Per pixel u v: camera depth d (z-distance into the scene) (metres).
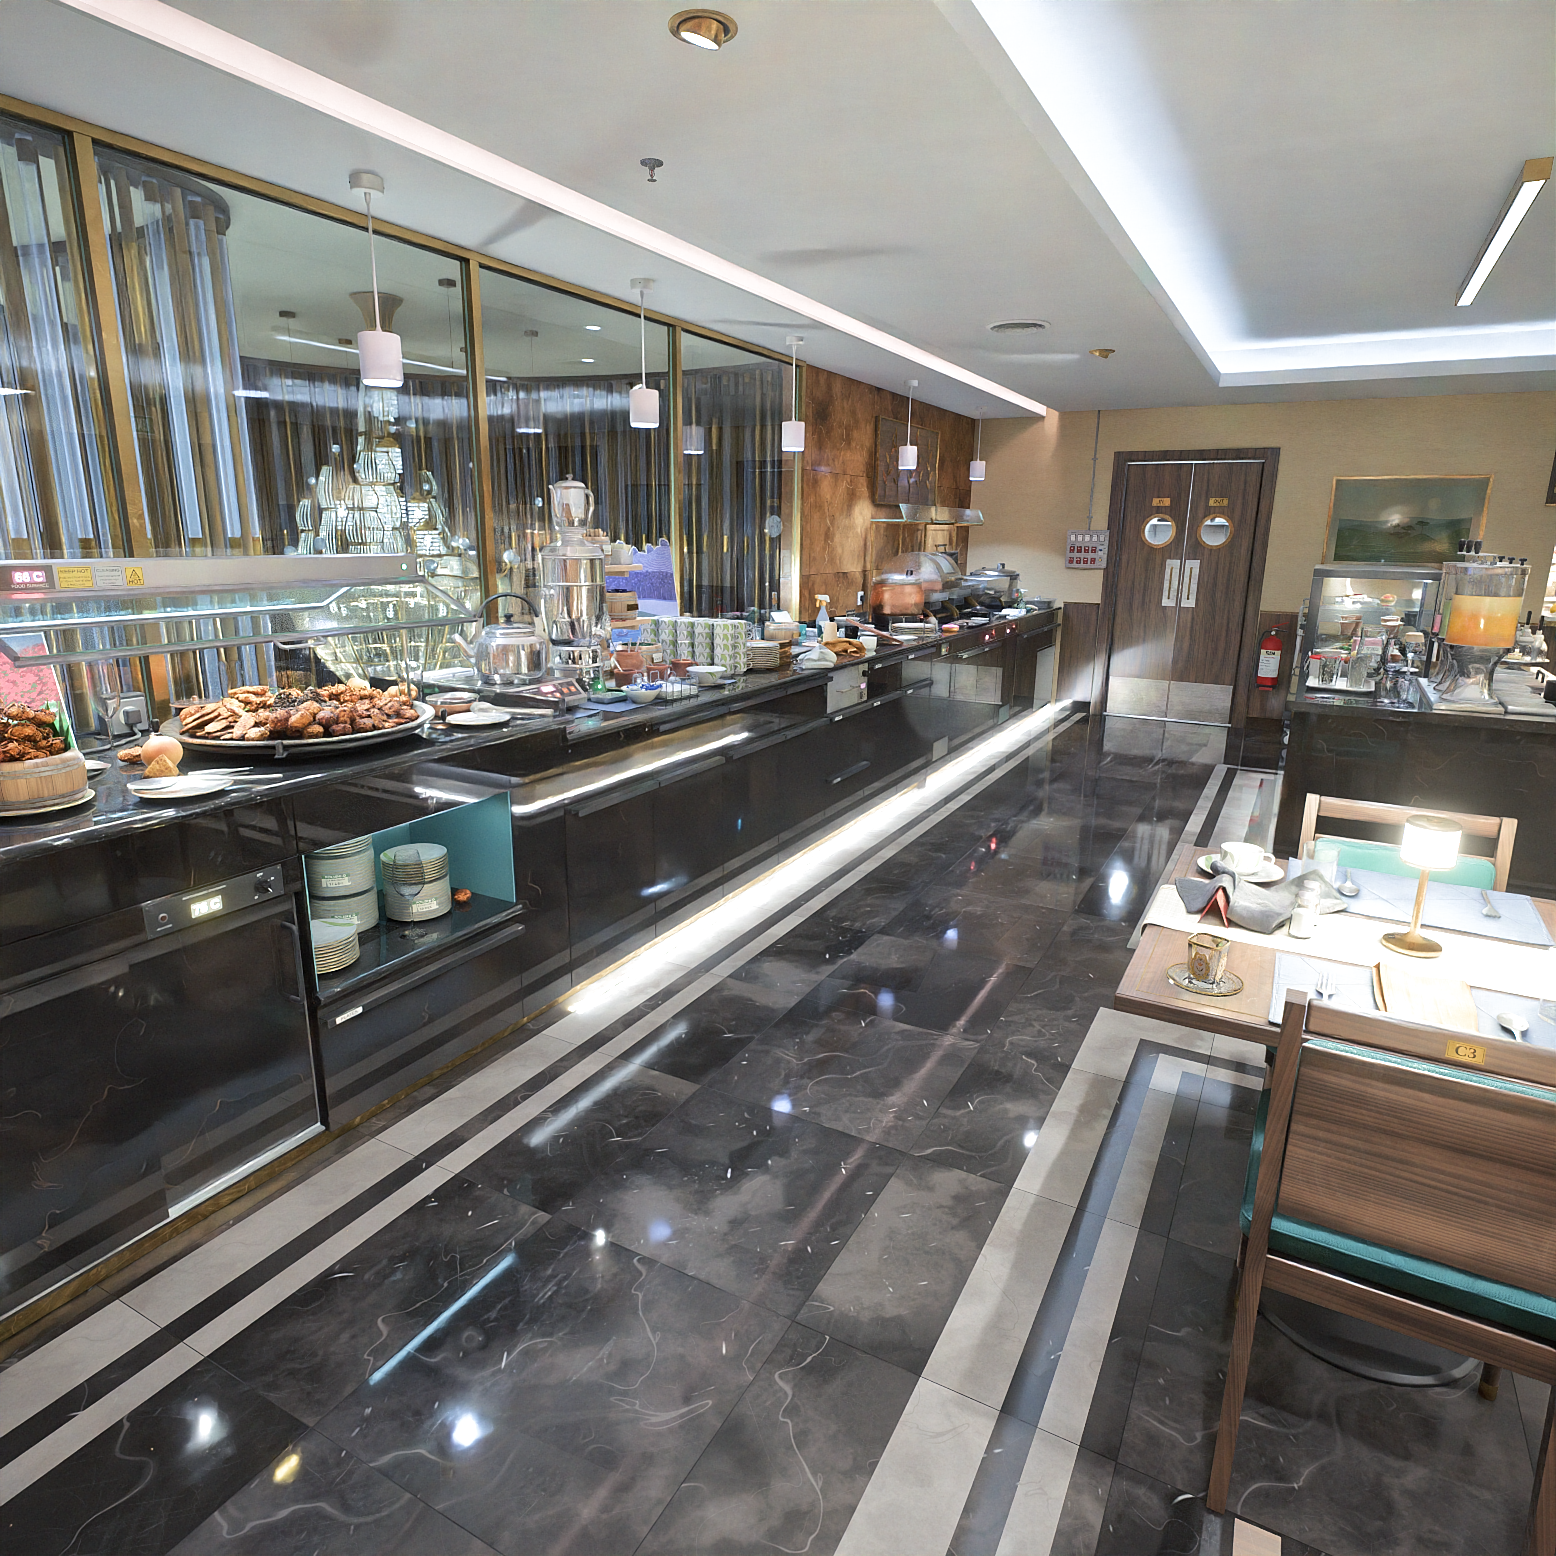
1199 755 6.736
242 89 2.130
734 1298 1.934
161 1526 1.481
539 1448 1.614
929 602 6.566
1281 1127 1.374
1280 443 7.191
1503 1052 1.205
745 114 2.297
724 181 2.743
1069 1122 2.525
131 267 2.643
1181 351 5.205
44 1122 1.776
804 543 5.810
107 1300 1.908
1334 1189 1.352
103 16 1.833
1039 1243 2.094
